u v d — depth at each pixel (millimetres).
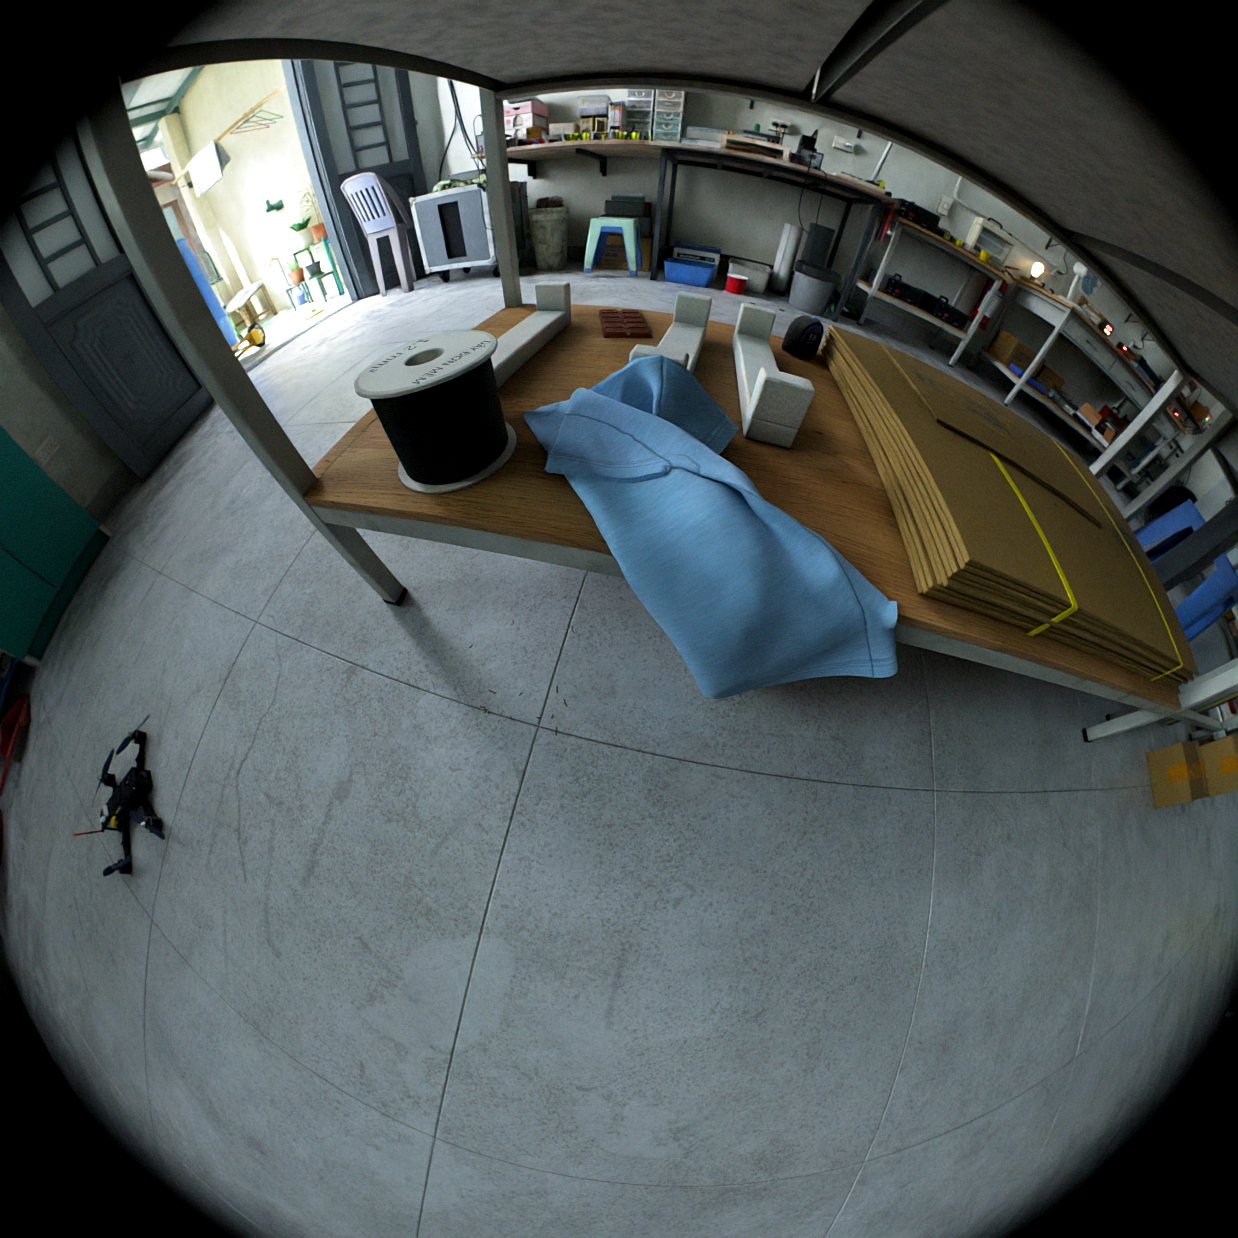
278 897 270
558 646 473
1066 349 1125
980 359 1586
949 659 485
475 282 1564
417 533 297
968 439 301
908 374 362
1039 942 227
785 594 239
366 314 1384
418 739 400
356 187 915
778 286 1644
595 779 393
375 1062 185
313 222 1434
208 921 218
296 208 1277
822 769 402
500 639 474
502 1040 231
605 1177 128
